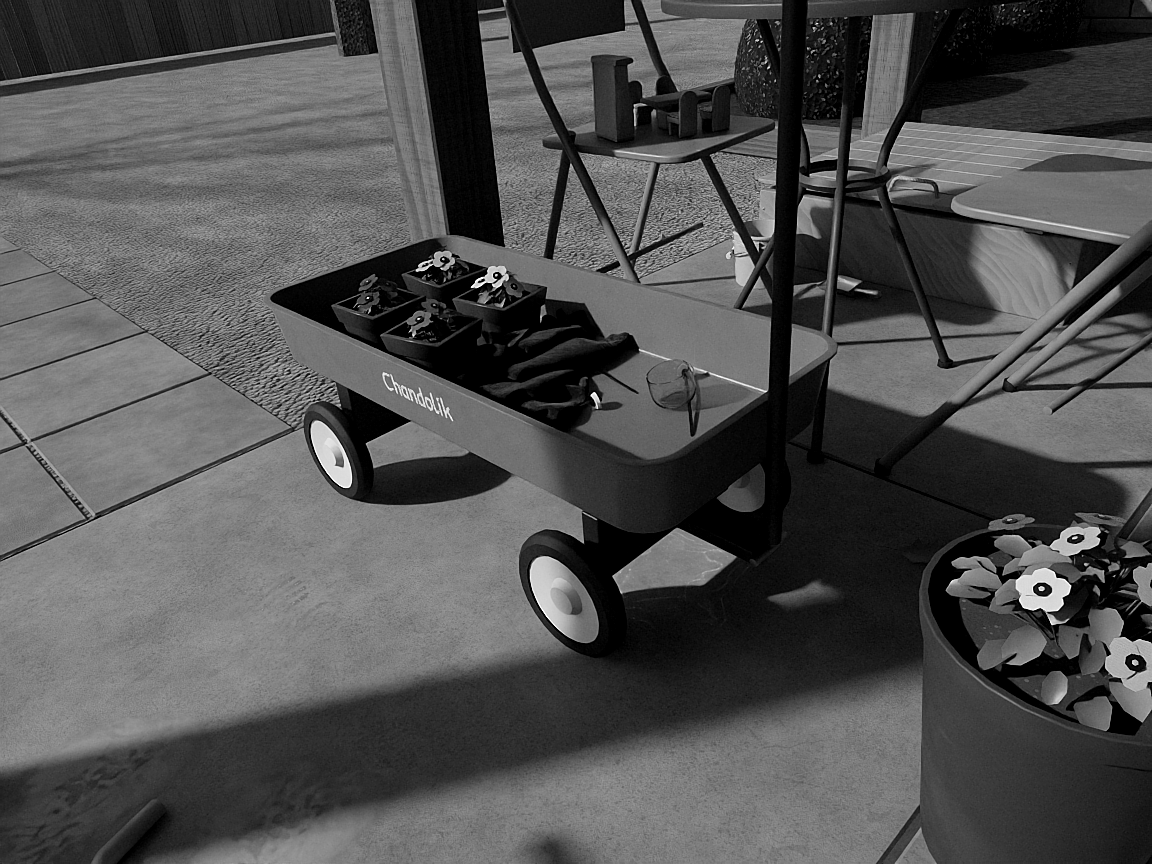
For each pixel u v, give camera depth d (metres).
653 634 1.136
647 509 0.915
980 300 1.957
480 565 1.289
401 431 1.664
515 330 1.330
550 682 1.077
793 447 1.509
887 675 1.046
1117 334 1.795
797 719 0.999
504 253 1.500
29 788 0.995
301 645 1.168
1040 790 0.667
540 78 1.657
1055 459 1.417
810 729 0.985
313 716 1.058
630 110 1.654
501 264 1.515
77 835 0.935
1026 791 0.677
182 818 0.945
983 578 0.727
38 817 0.959
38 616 1.263
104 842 0.926
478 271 1.452
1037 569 0.677
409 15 1.445
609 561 1.098
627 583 1.228
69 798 0.979
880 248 2.085
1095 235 1.050
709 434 0.907
